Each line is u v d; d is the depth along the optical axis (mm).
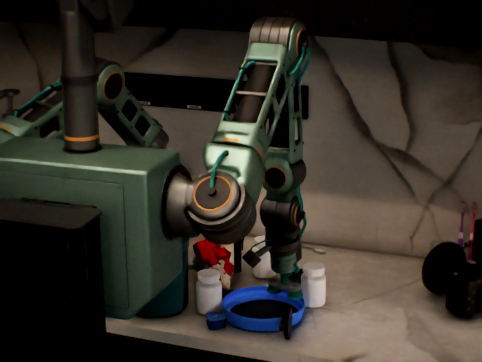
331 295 2369
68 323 1647
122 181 1672
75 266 1618
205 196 1704
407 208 2561
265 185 1987
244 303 2324
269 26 1883
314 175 2629
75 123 1745
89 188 1695
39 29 2809
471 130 2443
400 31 2084
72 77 1721
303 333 2180
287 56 1860
